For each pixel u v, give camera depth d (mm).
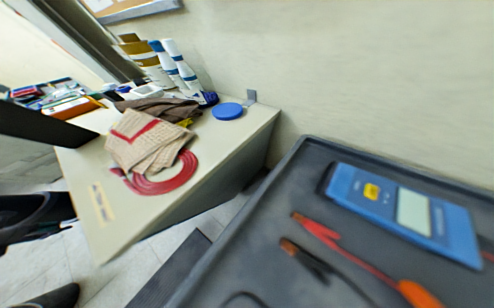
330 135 264
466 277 108
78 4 348
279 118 310
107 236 131
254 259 128
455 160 173
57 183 1085
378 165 183
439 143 165
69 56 1541
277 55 178
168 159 183
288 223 147
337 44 134
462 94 118
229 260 129
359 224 140
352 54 135
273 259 127
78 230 810
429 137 165
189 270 632
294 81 199
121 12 264
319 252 127
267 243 136
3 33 1268
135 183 167
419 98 137
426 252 121
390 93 147
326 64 156
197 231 746
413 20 98
